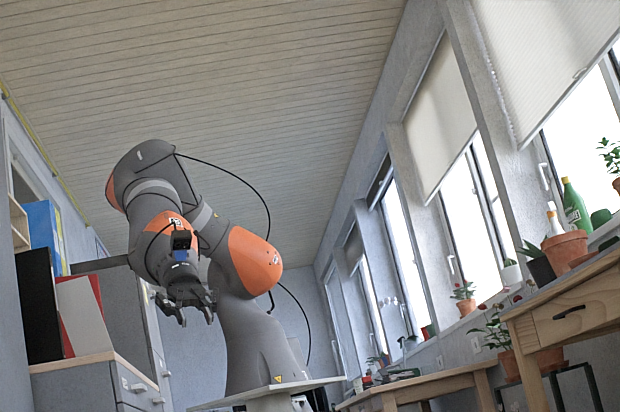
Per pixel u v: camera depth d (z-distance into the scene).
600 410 2.317
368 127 5.320
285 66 4.381
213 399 8.807
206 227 2.134
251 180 6.072
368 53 4.439
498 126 3.232
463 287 4.076
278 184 6.303
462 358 4.145
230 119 4.899
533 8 2.810
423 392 3.566
